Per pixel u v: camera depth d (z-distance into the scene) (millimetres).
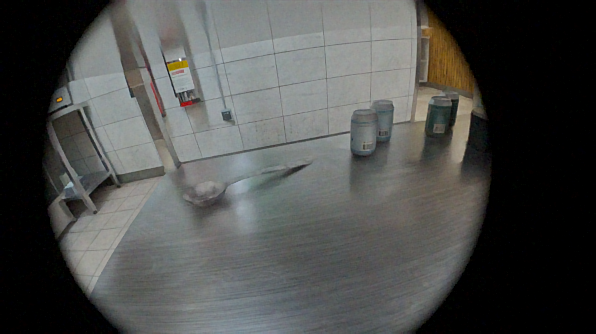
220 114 1641
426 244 257
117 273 298
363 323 192
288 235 325
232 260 299
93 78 1400
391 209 332
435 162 426
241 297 245
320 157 543
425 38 3063
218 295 251
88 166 1749
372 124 459
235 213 396
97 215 1418
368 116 455
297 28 393
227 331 209
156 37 221
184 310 236
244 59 1463
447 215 291
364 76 1583
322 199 390
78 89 1419
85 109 1504
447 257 229
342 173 457
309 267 268
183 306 241
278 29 368
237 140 1759
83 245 1120
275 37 497
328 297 227
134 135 1657
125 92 1486
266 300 237
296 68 1521
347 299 220
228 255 309
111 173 1703
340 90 1625
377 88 1636
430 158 444
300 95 1621
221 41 389
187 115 1623
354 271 250
